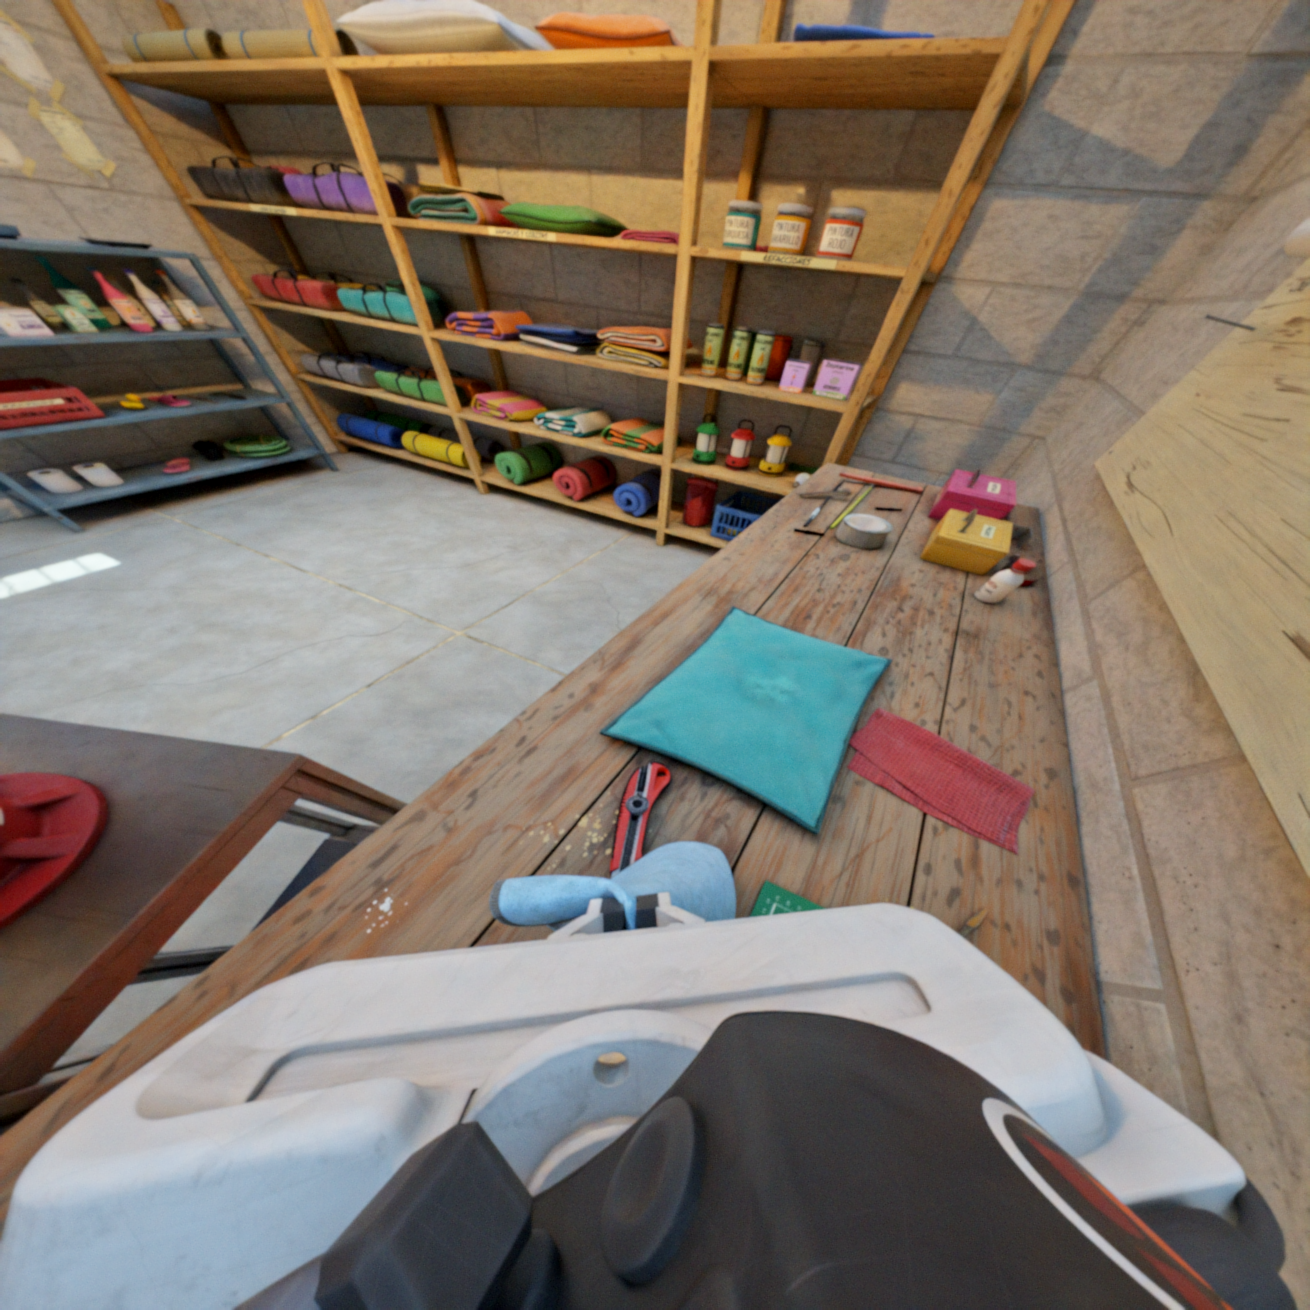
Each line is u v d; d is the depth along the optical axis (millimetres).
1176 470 627
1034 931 358
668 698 472
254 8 1557
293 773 419
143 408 2003
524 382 2319
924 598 742
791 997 99
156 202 1877
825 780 418
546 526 2411
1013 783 454
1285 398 507
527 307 1994
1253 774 309
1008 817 433
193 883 350
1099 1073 84
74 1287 55
